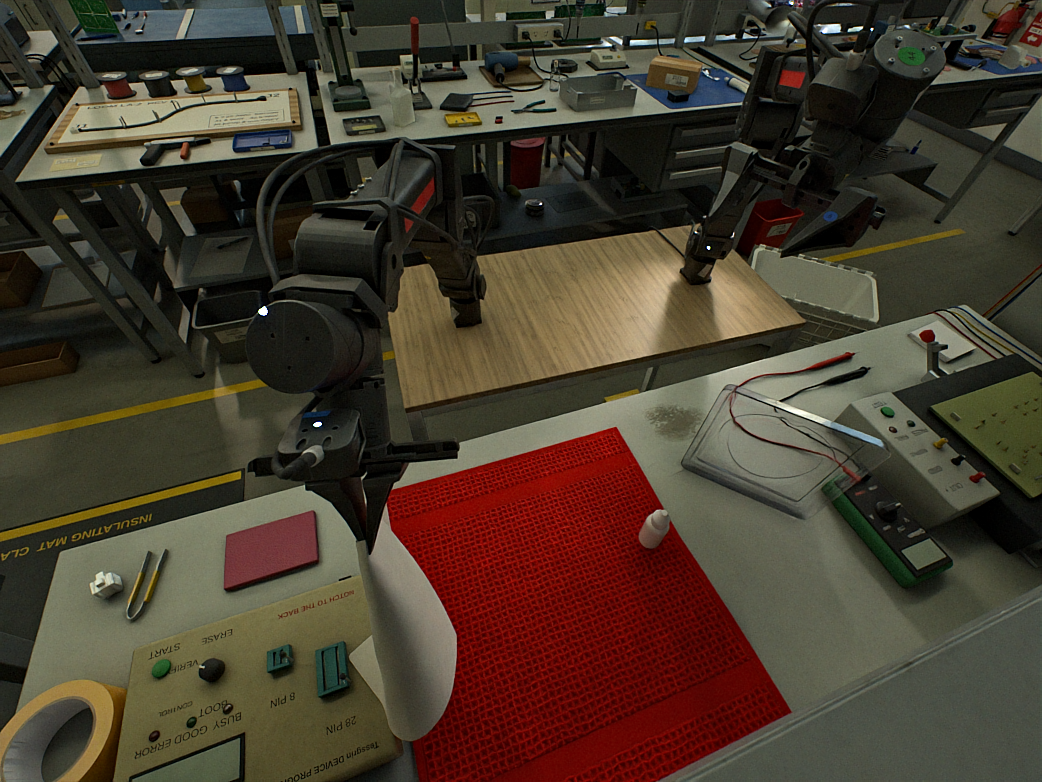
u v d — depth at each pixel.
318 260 0.356
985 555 0.704
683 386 0.899
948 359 0.963
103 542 0.666
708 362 2.200
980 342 1.014
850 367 0.949
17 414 1.864
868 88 0.398
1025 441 0.758
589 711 0.556
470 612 0.622
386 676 0.444
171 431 1.841
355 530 0.403
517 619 0.619
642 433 0.824
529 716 0.551
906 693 0.186
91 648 0.581
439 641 0.498
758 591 0.657
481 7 2.058
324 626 0.560
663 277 1.075
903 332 1.025
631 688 0.573
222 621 0.560
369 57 2.278
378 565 0.423
